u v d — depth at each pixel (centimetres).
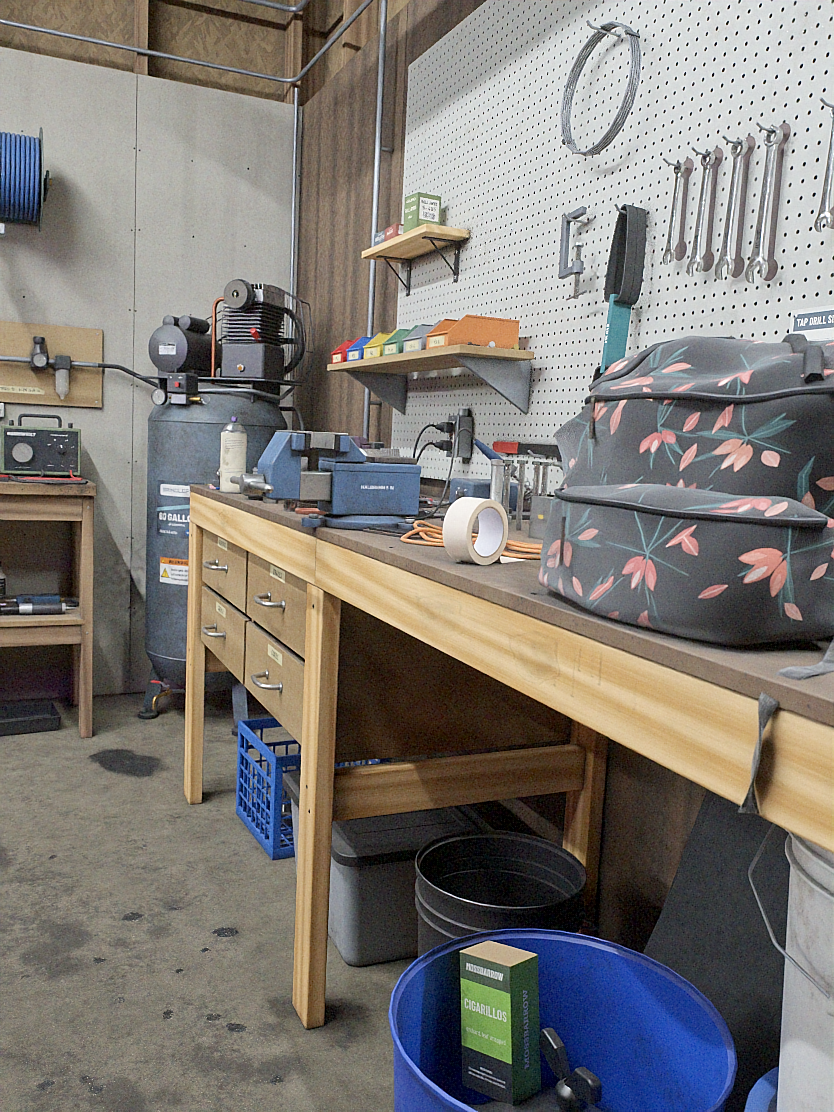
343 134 341.1
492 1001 119.5
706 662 76.3
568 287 204.7
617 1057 126.3
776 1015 131.9
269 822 267.1
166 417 329.3
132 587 382.6
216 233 377.6
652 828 183.7
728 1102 132.1
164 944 202.4
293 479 161.3
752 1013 135.0
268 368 335.5
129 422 373.5
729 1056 105.7
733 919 144.2
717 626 78.9
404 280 285.5
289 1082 161.4
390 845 195.3
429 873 173.6
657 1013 122.1
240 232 381.4
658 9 176.8
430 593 124.5
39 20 353.0
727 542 77.7
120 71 355.4
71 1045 168.1
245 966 195.6
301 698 183.2
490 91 236.0
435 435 266.2
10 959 193.9
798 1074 88.6
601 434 97.8
